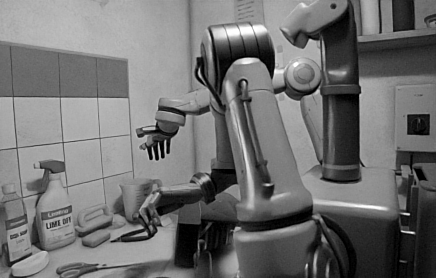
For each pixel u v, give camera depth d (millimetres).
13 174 769
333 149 437
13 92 767
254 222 289
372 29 933
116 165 1099
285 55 1245
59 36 889
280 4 1232
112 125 1081
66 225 802
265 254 265
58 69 888
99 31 1024
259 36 343
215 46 336
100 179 1034
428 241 330
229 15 1371
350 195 369
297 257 258
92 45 1001
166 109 702
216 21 1412
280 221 277
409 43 918
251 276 273
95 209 909
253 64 336
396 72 1018
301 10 438
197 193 591
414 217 367
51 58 863
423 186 331
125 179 1137
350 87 417
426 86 895
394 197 357
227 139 523
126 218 1014
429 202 328
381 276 320
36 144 828
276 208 276
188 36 1492
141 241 841
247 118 311
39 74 832
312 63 664
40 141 839
